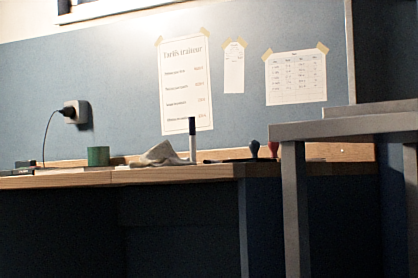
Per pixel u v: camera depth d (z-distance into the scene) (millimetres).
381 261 2902
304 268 2385
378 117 2223
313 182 2696
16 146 3904
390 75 2675
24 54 3883
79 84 3694
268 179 2563
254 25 3206
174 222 3357
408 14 2758
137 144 3511
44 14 3816
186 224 3325
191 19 3368
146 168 2648
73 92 3713
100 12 3596
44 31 3815
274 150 2911
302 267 2380
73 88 3713
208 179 2612
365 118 2243
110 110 3594
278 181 2591
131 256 3521
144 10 3500
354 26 2570
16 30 3914
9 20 3941
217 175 2500
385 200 2907
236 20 3251
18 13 3908
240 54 3238
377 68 2633
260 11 3192
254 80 3203
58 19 3730
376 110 2341
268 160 2746
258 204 2528
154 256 3454
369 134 2248
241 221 2501
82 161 3652
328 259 2722
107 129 3602
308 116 3075
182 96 3386
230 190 3214
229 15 3269
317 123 2321
